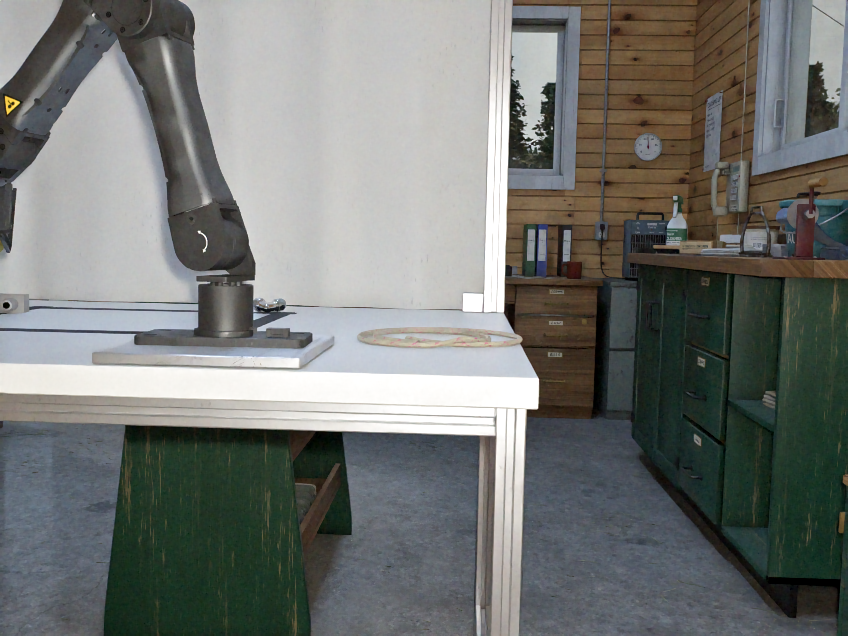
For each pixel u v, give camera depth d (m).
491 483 1.600
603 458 3.615
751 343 2.383
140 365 0.834
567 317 4.351
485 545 1.618
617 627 2.008
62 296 1.682
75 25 0.930
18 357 0.873
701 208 4.633
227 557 1.879
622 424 4.319
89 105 1.637
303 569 1.877
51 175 1.663
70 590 2.156
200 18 1.618
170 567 1.887
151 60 0.904
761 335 2.380
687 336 2.766
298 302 1.665
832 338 2.007
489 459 1.596
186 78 0.922
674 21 4.834
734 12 4.142
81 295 1.674
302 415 0.836
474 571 2.335
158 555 1.886
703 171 4.593
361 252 1.644
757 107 3.735
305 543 2.001
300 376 0.815
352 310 1.564
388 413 0.824
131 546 1.887
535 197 4.953
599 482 3.244
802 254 2.092
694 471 2.649
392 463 3.464
